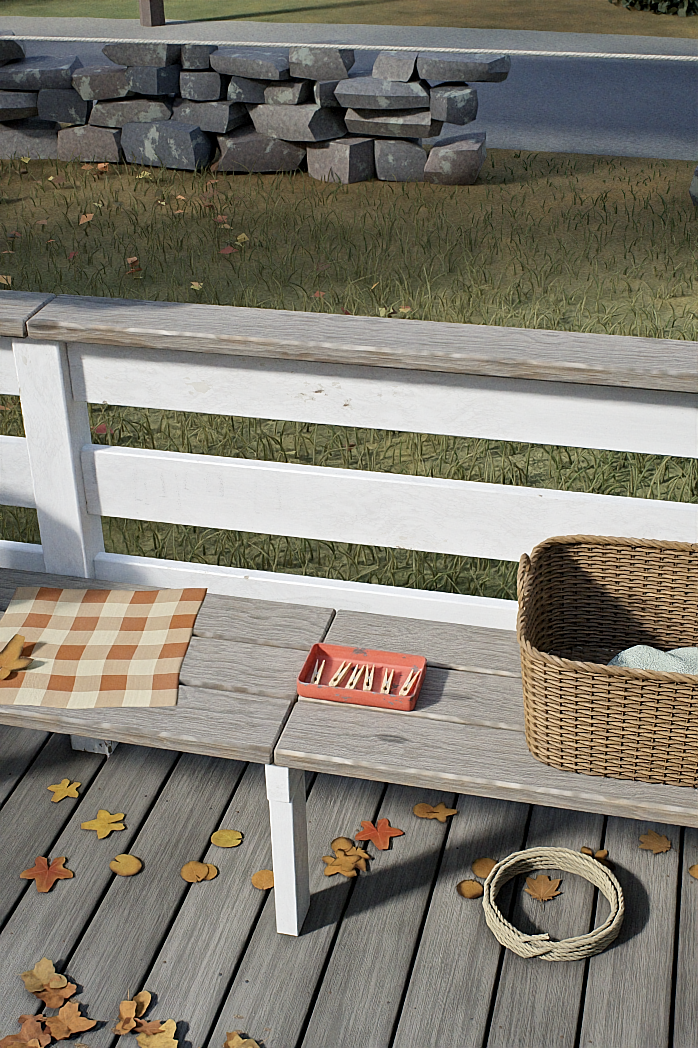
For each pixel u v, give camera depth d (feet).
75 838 8.634
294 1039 7.264
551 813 8.765
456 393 7.496
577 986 7.540
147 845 8.569
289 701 7.455
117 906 8.121
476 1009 7.416
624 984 7.548
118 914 8.065
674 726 6.572
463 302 21.543
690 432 7.277
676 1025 7.296
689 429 7.270
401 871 8.340
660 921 7.945
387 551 14.760
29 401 8.083
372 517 8.021
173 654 7.851
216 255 24.553
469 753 7.048
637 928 7.903
